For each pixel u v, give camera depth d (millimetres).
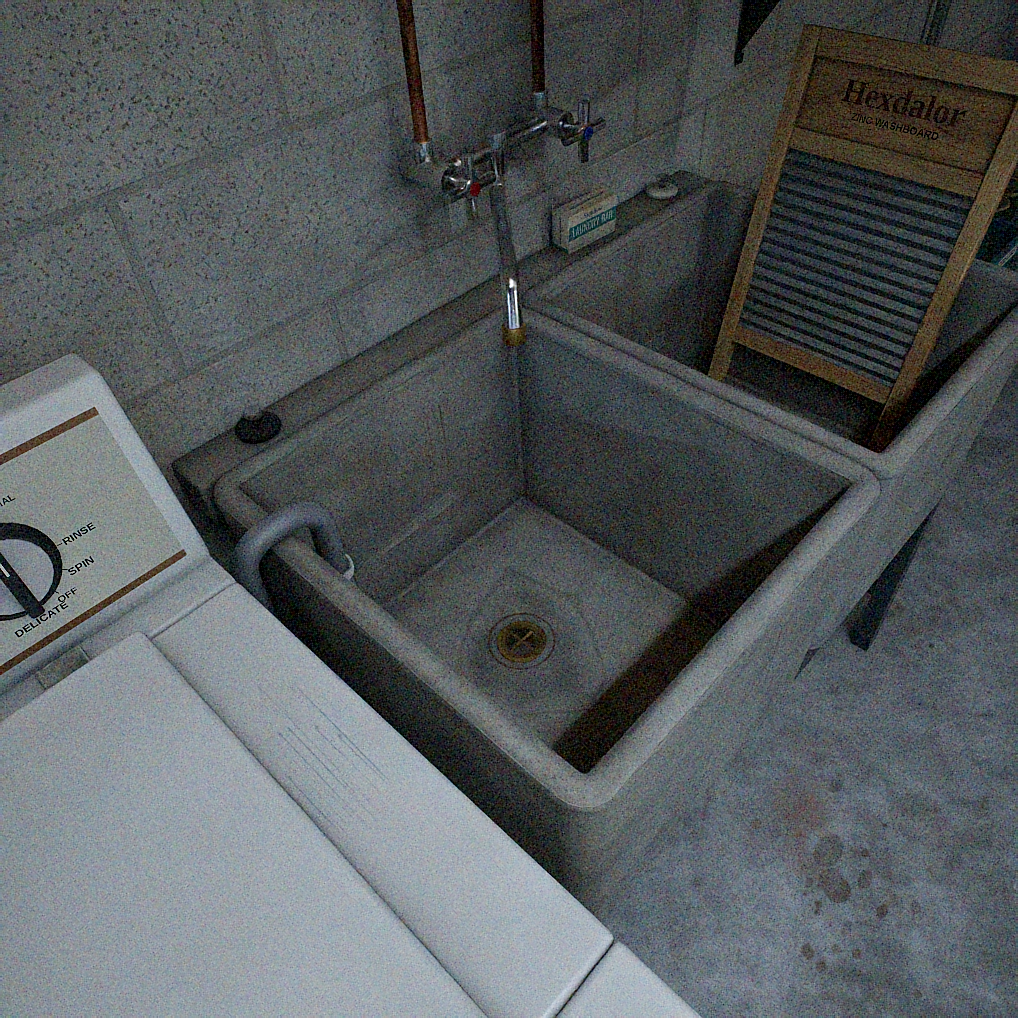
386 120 924
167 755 593
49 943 506
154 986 486
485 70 994
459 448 1152
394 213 997
